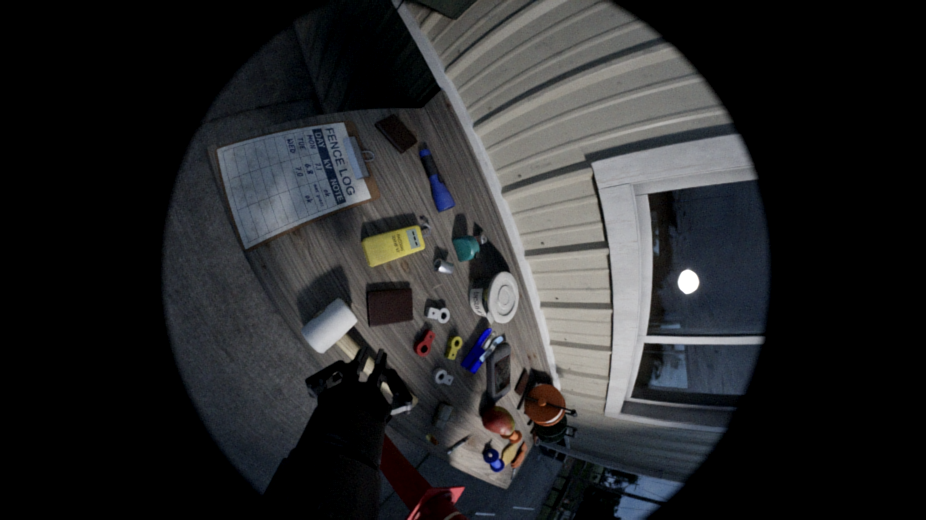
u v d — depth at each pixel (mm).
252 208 229
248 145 205
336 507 54
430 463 1355
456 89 475
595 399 819
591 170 397
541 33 261
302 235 306
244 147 200
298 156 284
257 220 237
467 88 457
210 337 489
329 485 64
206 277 502
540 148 458
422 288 506
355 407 135
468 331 618
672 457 635
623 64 212
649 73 197
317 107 880
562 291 659
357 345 345
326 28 502
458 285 598
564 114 367
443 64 436
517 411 835
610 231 439
